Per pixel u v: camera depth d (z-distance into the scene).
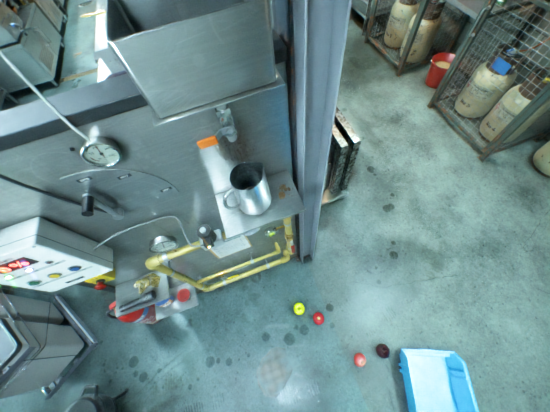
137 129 0.548
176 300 1.494
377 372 1.533
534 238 1.815
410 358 1.548
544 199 1.945
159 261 0.982
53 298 1.964
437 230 1.914
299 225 1.332
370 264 1.844
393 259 1.844
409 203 2.043
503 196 1.990
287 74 0.592
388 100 2.620
